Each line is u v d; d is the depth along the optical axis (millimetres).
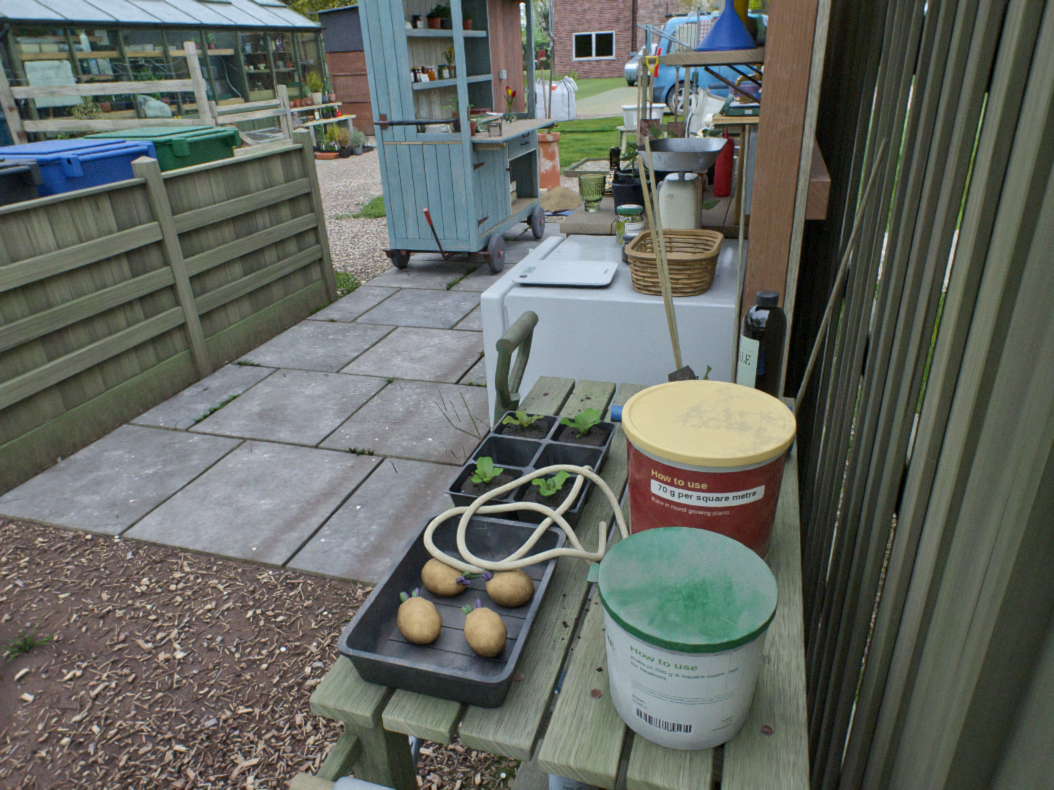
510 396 1182
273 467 2603
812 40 1168
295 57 11689
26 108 7597
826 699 1149
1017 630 402
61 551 2217
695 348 1465
